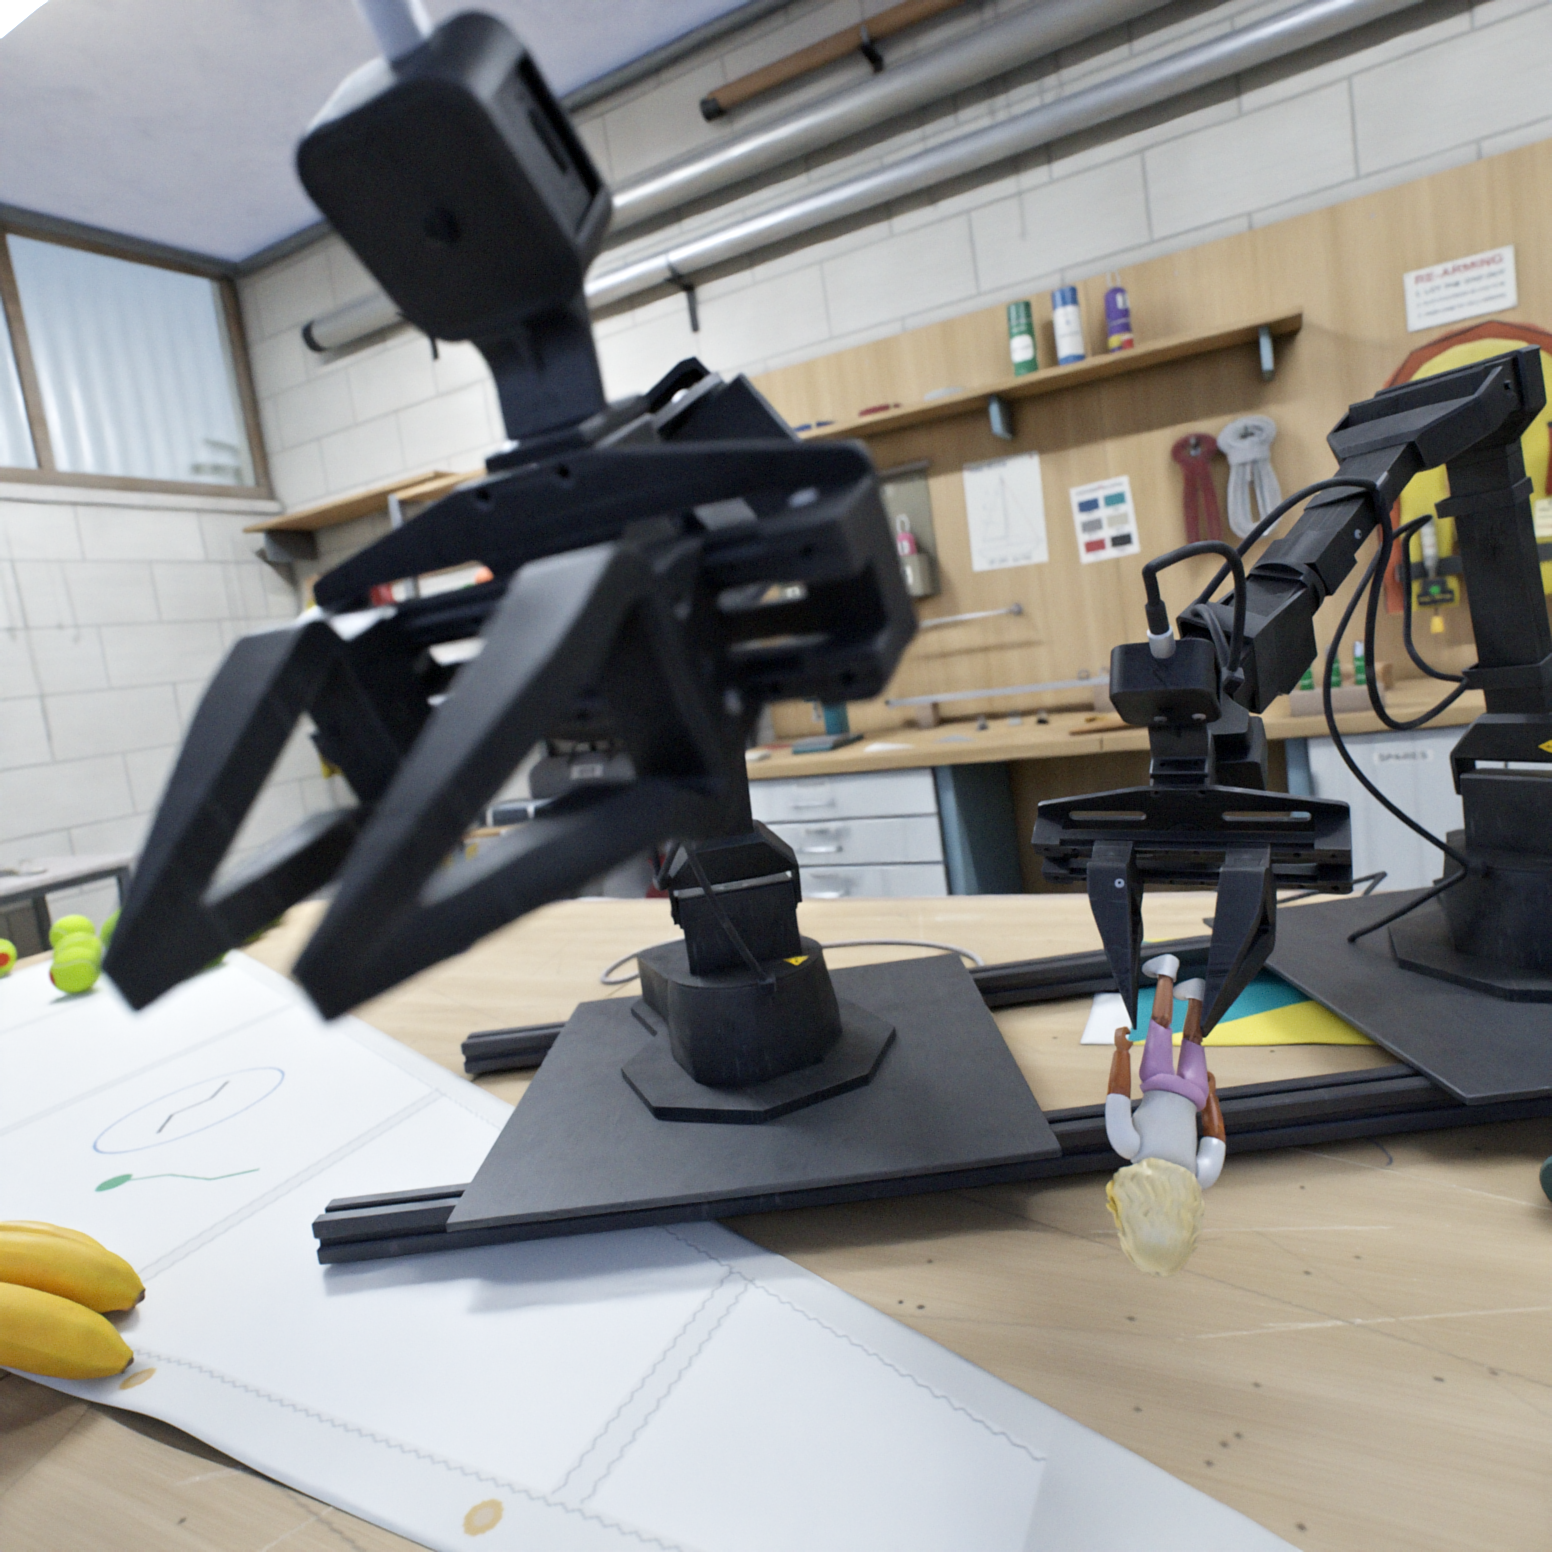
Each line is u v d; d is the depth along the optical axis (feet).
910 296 9.160
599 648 0.494
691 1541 1.335
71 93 8.961
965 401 8.550
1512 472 2.264
